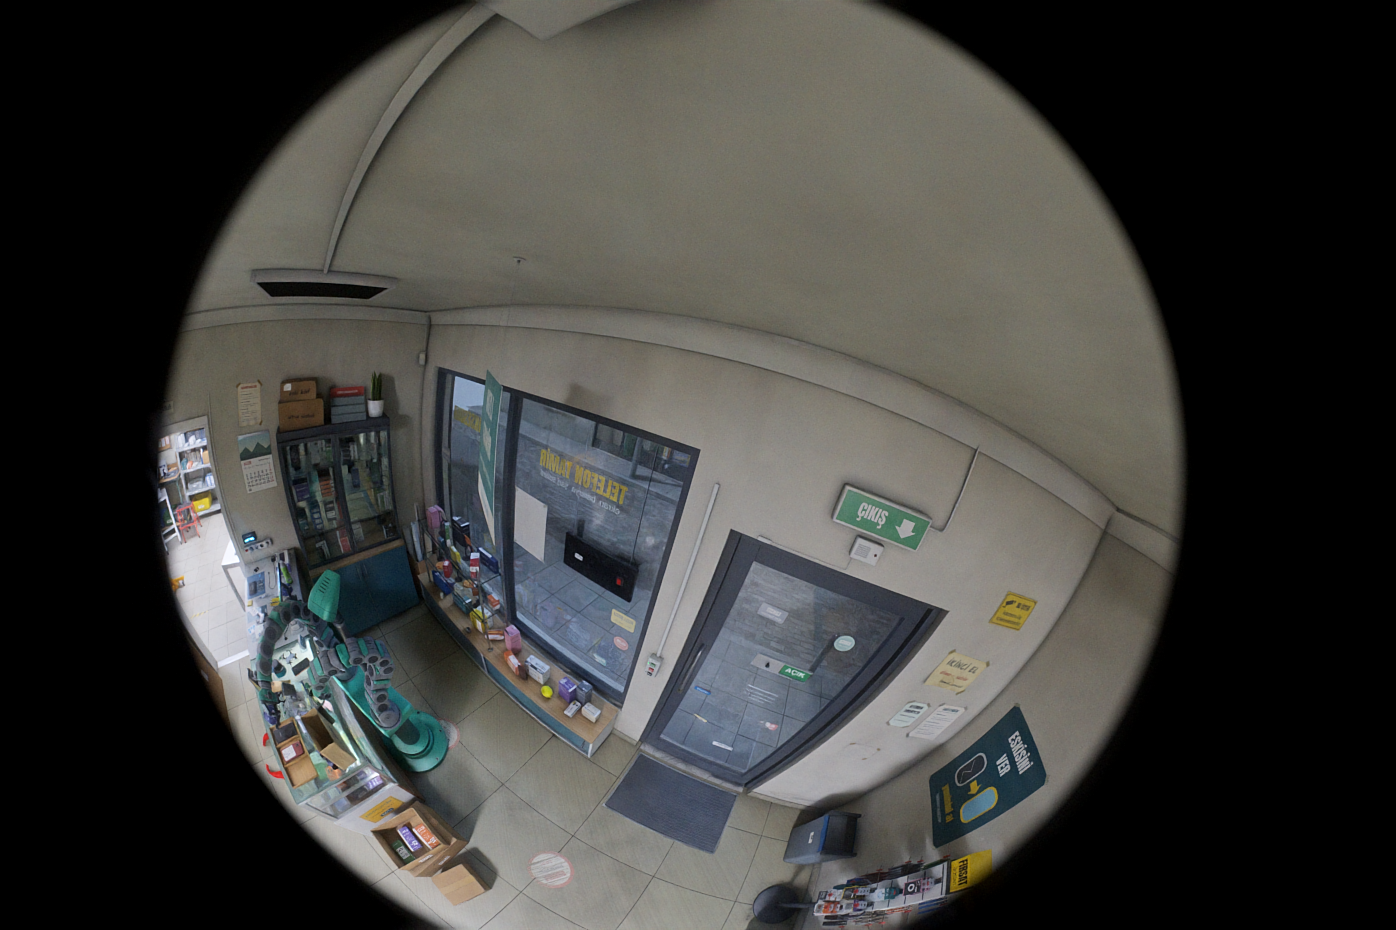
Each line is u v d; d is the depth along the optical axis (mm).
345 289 571
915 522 787
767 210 240
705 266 463
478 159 167
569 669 1911
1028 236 72
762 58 55
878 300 350
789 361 904
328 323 1052
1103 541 346
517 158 180
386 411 1792
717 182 212
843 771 1066
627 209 301
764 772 1392
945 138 54
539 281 760
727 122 124
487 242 433
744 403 1013
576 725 1477
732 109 108
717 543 1152
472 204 270
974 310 222
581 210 312
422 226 311
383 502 1838
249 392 587
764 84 77
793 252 318
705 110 115
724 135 140
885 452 840
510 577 1998
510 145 155
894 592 926
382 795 419
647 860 835
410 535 2195
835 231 233
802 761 1172
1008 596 648
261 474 792
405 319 1643
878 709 950
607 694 1789
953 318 273
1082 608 365
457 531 1847
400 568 1967
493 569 1741
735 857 880
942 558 788
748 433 1027
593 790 1301
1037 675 461
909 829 472
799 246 297
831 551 971
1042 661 474
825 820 894
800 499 990
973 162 56
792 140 125
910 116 54
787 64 55
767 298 543
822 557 988
